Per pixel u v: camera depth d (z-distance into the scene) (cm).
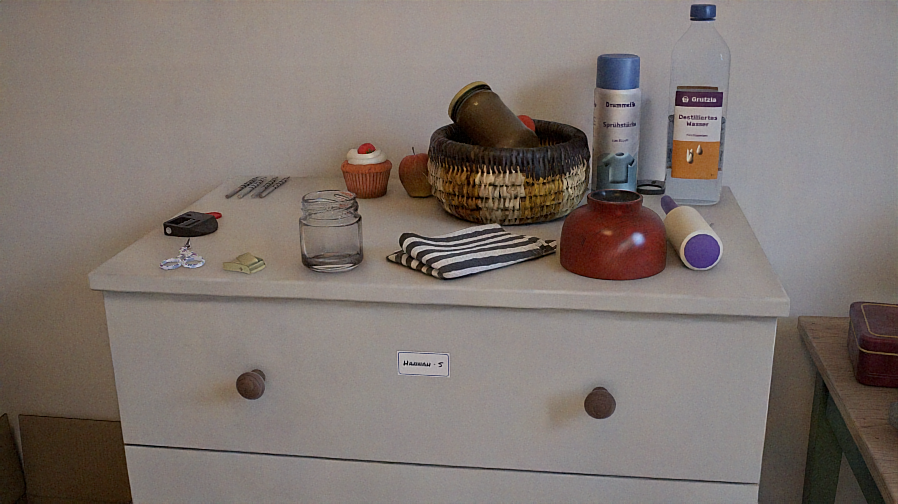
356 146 150.8
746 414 103.4
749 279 103.3
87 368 171.0
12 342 171.7
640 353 103.0
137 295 109.7
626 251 102.5
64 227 162.8
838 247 144.7
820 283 146.8
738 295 98.7
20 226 164.0
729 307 98.7
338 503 114.6
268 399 111.5
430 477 111.6
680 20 137.8
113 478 173.4
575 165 123.0
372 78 147.0
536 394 106.3
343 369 108.8
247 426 113.1
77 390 172.9
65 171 159.5
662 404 104.5
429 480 111.7
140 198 159.0
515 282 103.5
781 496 159.1
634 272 103.3
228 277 106.4
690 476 106.7
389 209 132.4
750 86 139.2
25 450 175.0
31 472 175.8
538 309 103.1
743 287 101.0
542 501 110.4
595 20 139.5
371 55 145.9
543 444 108.1
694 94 126.6
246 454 114.4
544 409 106.7
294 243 118.1
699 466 106.2
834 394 124.0
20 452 179.2
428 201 136.1
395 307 105.4
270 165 153.8
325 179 149.6
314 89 148.9
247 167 154.5
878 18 133.7
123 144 156.4
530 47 142.1
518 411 107.3
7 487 171.5
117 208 160.2
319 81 148.3
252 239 119.9
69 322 168.6
